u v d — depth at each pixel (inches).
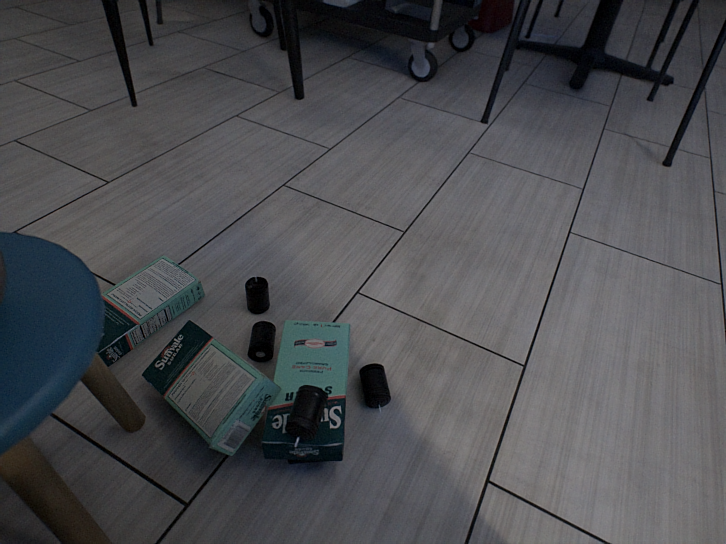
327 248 35.08
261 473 22.40
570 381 28.11
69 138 43.12
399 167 44.85
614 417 26.53
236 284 31.45
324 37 71.40
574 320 31.92
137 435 23.19
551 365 28.87
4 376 12.71
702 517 22.81
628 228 40.78
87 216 35.20
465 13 63.23
